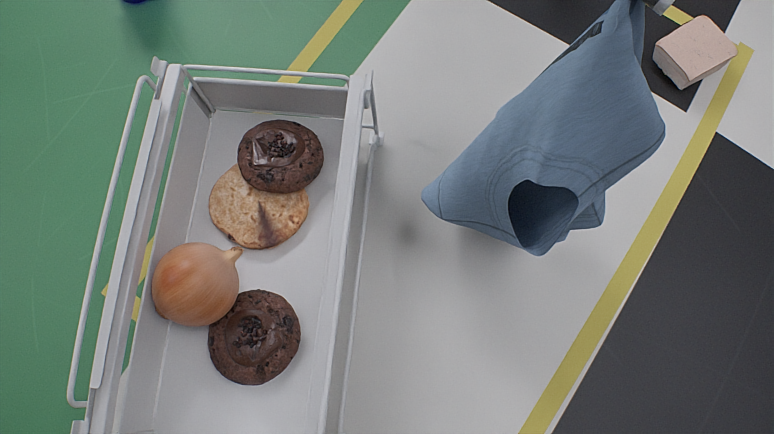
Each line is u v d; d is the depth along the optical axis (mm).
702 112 592
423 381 517
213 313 452
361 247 522
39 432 509
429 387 516
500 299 538
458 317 534
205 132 554
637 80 248
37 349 534
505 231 387
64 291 551
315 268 518
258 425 478
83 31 646
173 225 499
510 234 384
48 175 590
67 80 626
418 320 534
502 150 333
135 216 446
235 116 567
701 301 532
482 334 529
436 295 541
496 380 516
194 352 498
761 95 598
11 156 599
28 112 616
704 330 524
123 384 523
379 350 527
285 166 512
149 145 455
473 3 640
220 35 636
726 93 599
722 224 555
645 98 259
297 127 539
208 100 546
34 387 522
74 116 611
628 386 511
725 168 573
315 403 392
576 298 537
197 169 542
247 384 478
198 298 438
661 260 545
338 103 532
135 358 444
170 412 483
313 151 530
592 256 549
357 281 513
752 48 616
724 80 604
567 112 264
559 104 266
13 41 647
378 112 602
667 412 502
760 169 571
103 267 558
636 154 292
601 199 373
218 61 626
